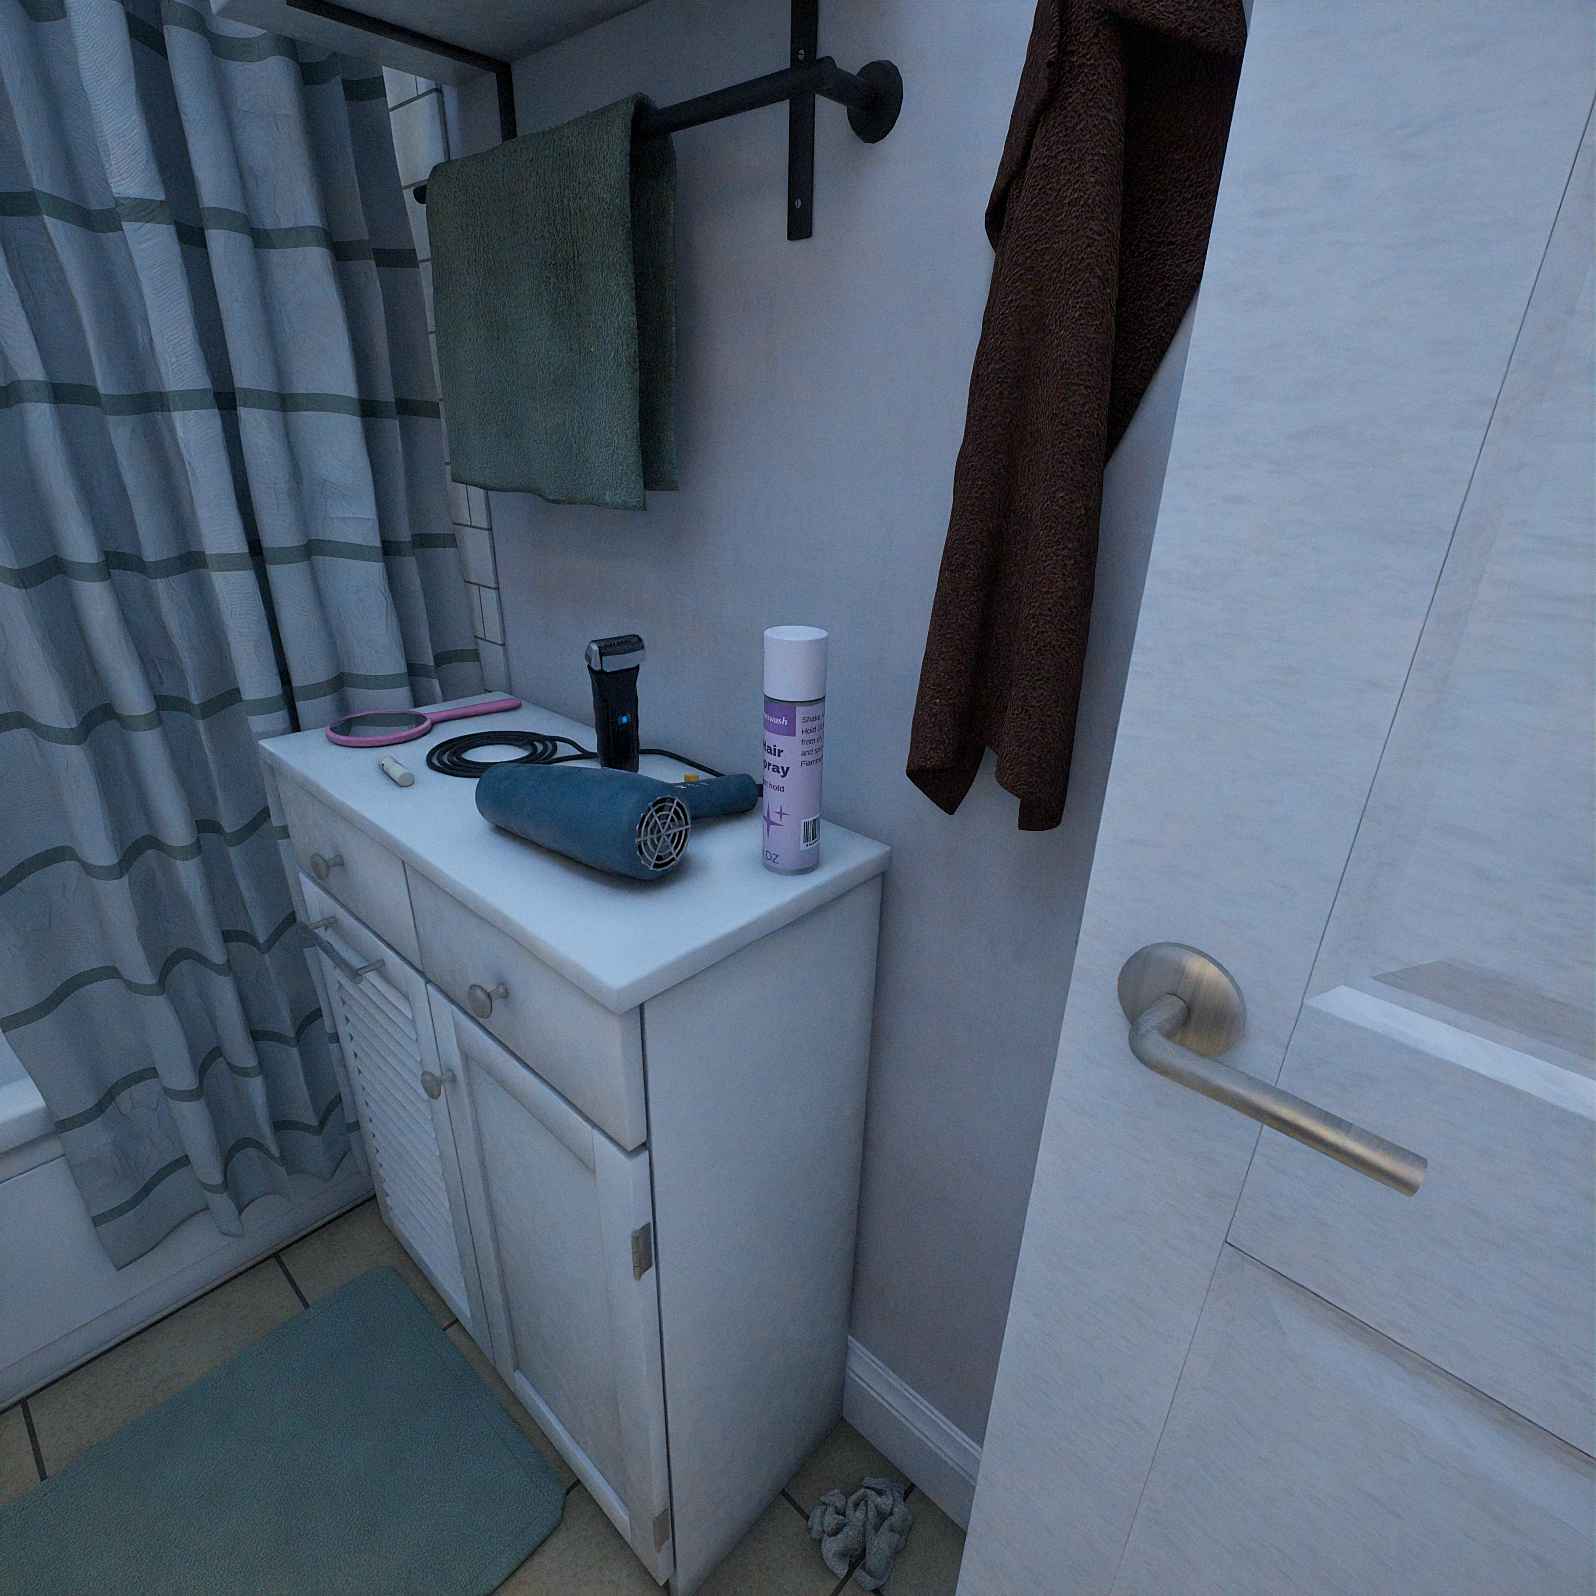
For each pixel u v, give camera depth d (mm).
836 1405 1112
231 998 1077
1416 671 340
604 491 808
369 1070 1118
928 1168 908
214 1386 1147
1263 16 315
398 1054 991
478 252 836
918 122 600
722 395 794
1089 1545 620
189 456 882
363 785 882
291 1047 1192
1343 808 371
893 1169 948
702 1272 778
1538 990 343
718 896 694
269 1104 1237
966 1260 909
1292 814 386
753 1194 803
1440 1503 431
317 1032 1256
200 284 924
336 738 980
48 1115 1057
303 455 999
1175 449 377
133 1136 1118
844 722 808
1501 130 282
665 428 793
